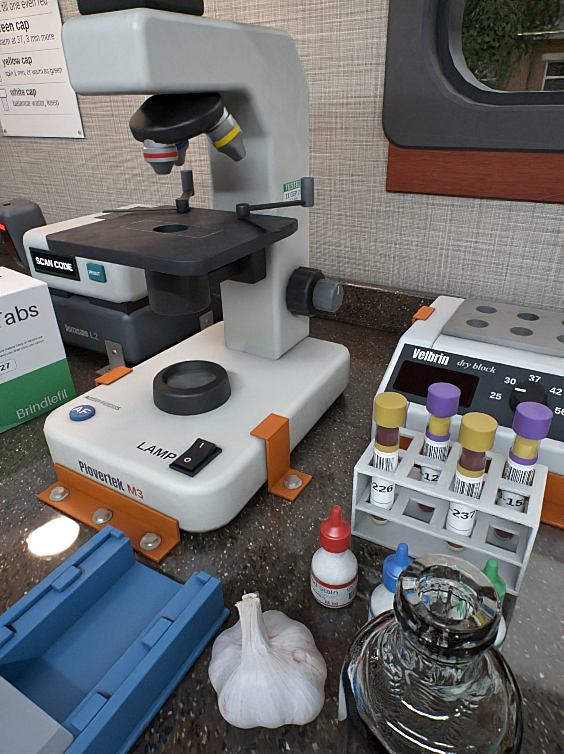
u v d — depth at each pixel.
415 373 0.438
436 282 0.635
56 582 0.300
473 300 0.520
